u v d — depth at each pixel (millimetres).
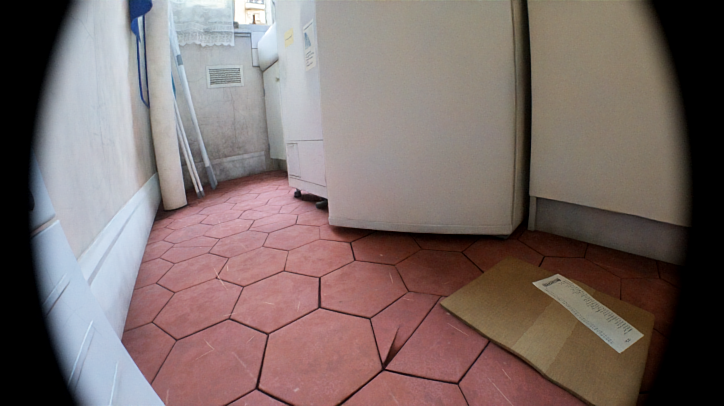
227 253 620
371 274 492
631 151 367
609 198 414
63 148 250
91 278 266
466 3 473
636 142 357
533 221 579
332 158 661
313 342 337
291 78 936
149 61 933
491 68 487
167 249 656
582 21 396
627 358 214
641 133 347
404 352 310
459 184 555
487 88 498
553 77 471
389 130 584
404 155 583
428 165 569
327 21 591
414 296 415
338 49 593
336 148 650
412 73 540
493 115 506
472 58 494
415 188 589
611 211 438
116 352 171
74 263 155
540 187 537
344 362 303
